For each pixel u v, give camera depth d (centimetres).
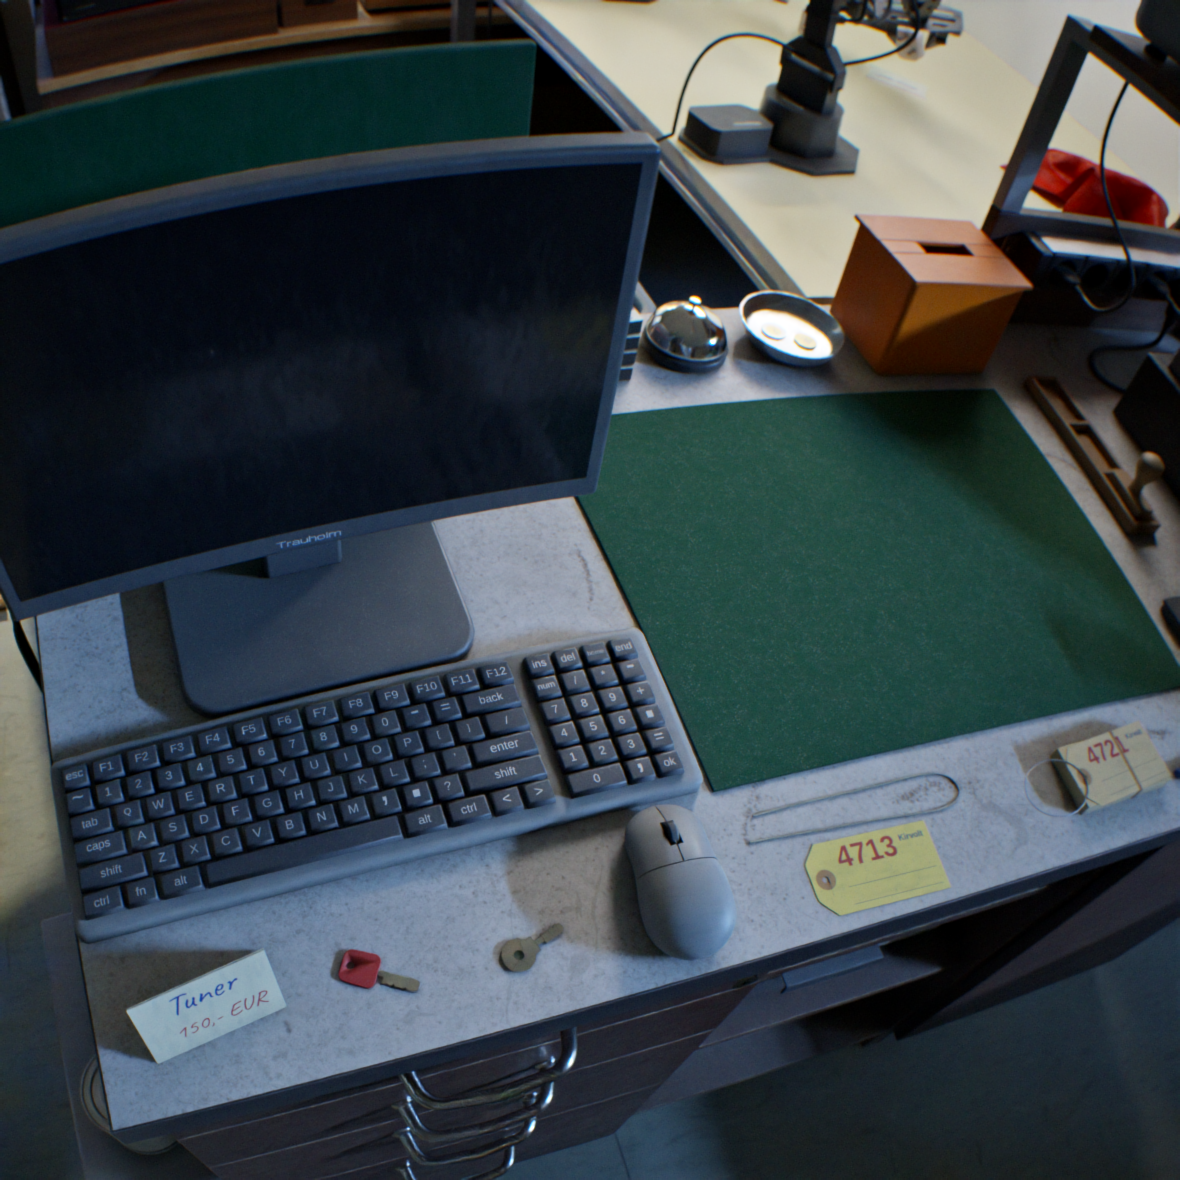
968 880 72.4
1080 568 83.6
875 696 77.5
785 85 118.1
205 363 53.6
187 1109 66.4
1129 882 101.8
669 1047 103.2
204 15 176.7
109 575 67.3
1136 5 113.6
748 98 132.2
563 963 70.0
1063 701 78.0
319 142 57.1
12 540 61.5
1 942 171.4
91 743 75.7
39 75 181.9
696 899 67.6
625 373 89.2
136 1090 66.8
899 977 129.9
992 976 129.0
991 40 151.7
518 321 56.2
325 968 69.8
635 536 82.6
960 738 76.7
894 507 85.0
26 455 55.6
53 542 62.8
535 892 71.7
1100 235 85.0
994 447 88.9
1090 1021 167.1
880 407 90.0
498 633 79.2
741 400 89.7
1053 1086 163.0
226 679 76.0
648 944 70.5
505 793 72.1
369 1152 110.4
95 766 72.2
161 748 73.3
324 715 73.6
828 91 113.6
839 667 78.4
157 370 53.0
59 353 49.8
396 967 69.8
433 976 69.6
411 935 70.6
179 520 64.6
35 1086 162.9
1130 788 73.9
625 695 75.3
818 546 82.8
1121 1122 160.5
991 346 89.4
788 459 86.6
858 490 85.5
